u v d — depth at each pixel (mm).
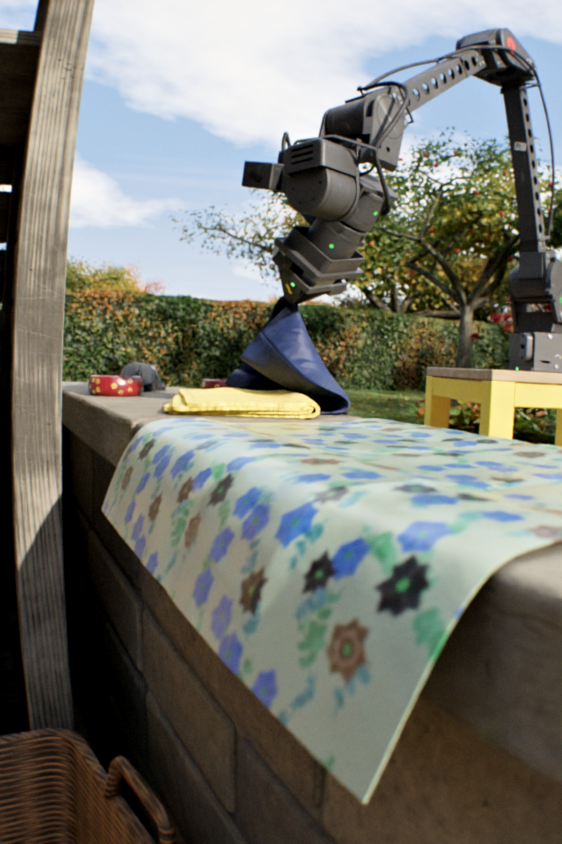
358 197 631
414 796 245
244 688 417
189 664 545
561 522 209
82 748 520
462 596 173
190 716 525
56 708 647
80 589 1075
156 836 677
